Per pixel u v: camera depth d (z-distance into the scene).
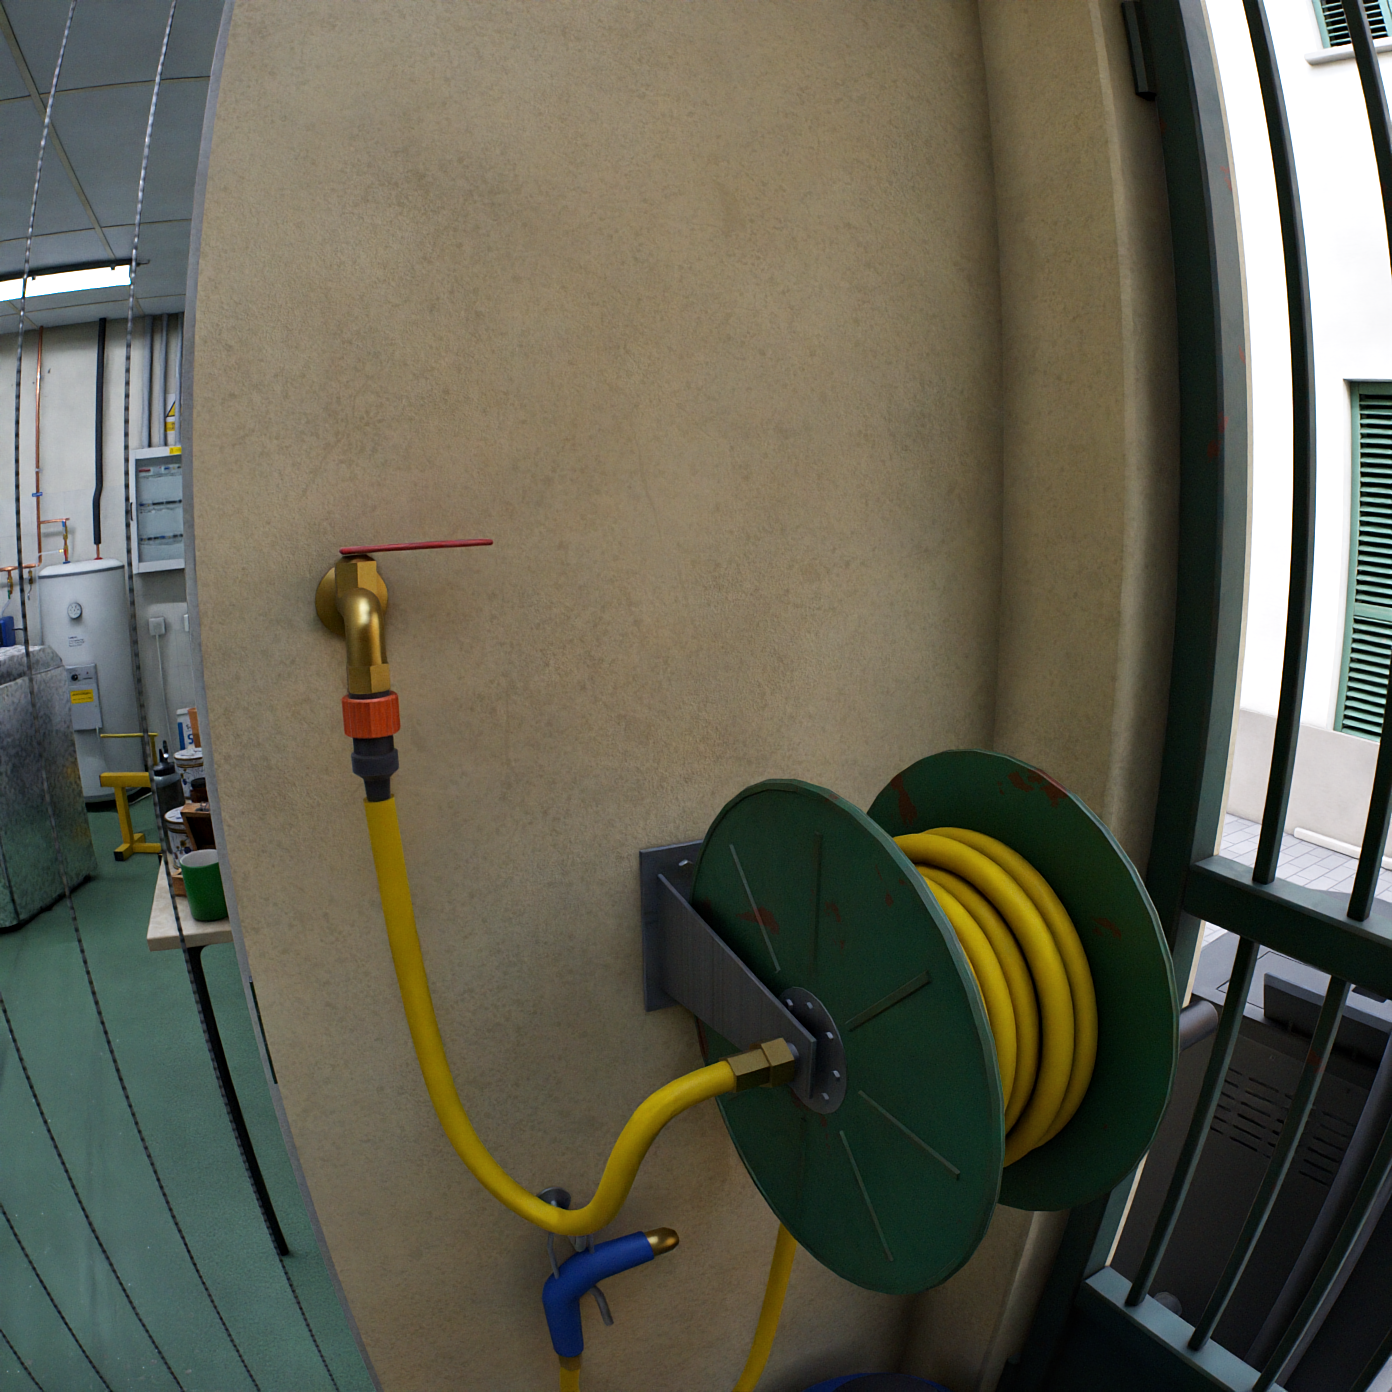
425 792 0.620
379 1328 0.679
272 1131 1.880
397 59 0.497
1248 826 4.099
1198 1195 1.070
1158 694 0.728
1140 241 0.631
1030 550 0.775
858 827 0.484
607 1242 0.726
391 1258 0.672
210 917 1.319
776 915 0.574
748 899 0.601
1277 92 0.510
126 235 2.698
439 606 0.600
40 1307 1.169
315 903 0.598
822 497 0.712
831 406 0.700
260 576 0.542
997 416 0.776
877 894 0.477
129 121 1.779
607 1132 0.742
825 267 0.673
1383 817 0.551
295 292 0.512
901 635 0.772
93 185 2.142
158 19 1.317
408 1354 0.697
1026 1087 0.507
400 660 0.595
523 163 0.556
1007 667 0.818
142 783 3.452
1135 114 0.609
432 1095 0.564
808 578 0.721
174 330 4.102
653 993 0.728
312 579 0.558
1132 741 0.722
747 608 0.702
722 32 0.591
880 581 0.752
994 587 0.809
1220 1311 0.667
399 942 0.542
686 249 0.622
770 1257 0.867
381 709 0.508
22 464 3.861
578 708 0.658
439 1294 0.700
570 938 0.690
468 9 0.507
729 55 0.598
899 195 0.689
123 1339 1.164
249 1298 1.352
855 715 0.766
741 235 0.638
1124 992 0.496
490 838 0.647
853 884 0.496
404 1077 0.650
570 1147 0.728
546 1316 0.707
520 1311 0.742
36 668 2.884
